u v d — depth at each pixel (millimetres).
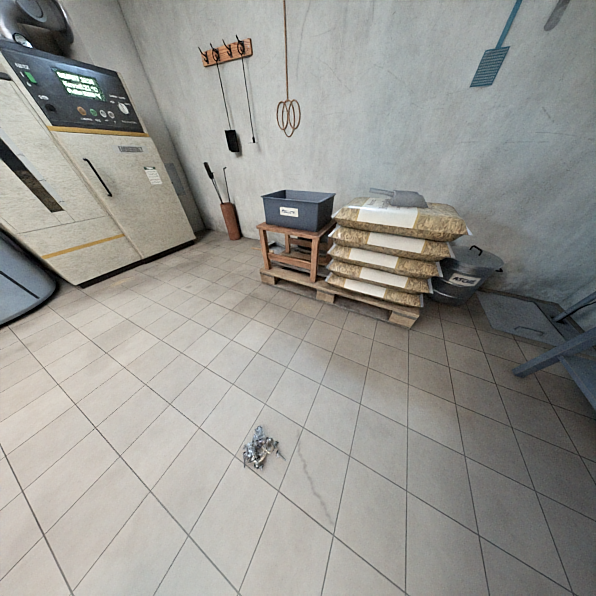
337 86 1103
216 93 1430
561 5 694
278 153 1498
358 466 611
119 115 1289
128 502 548
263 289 1411
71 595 433
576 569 459
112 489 570
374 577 451
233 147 1592
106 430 692
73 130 1138
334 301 1262
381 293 1026
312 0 950
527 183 1003
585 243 1043
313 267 1152
